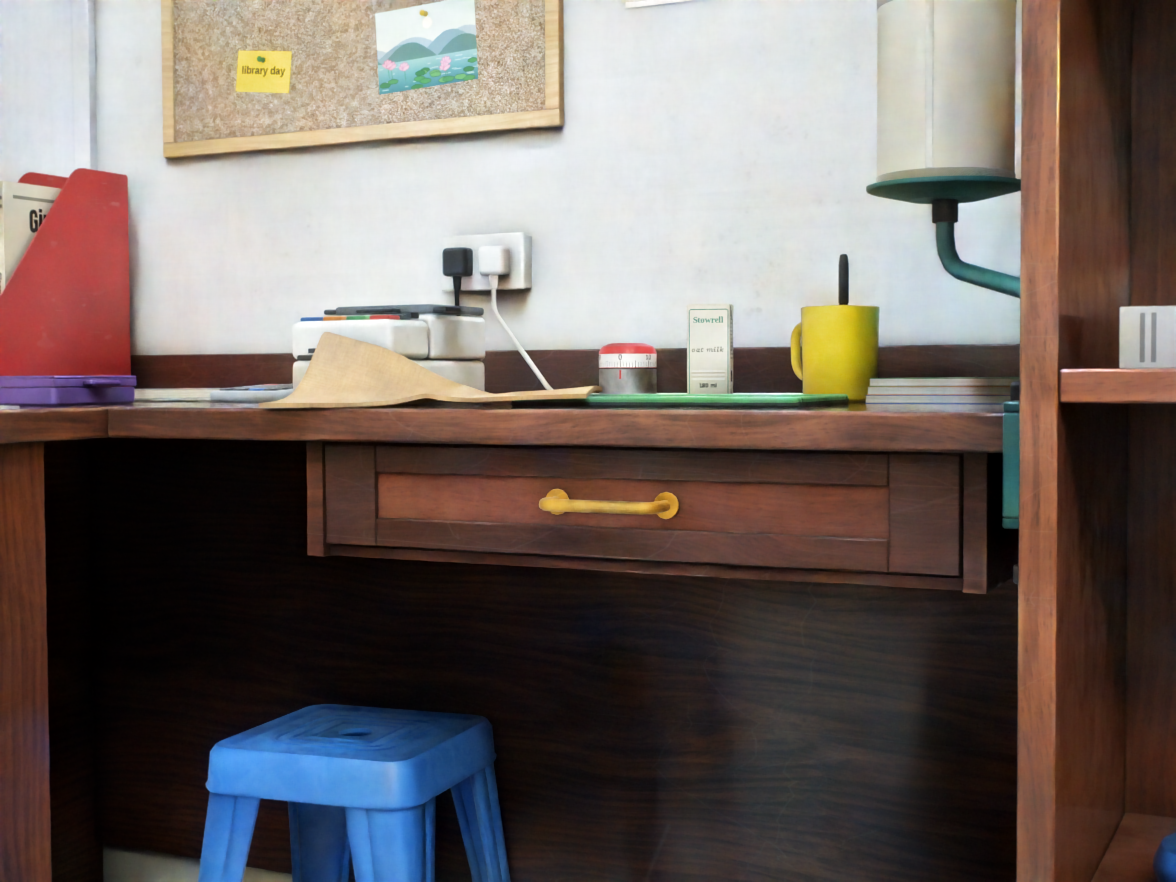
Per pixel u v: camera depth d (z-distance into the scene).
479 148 2.002
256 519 2.154
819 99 1.804
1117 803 1.070
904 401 1.482
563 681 1.955
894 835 1.777
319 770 1.564
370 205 2.077
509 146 1.983
